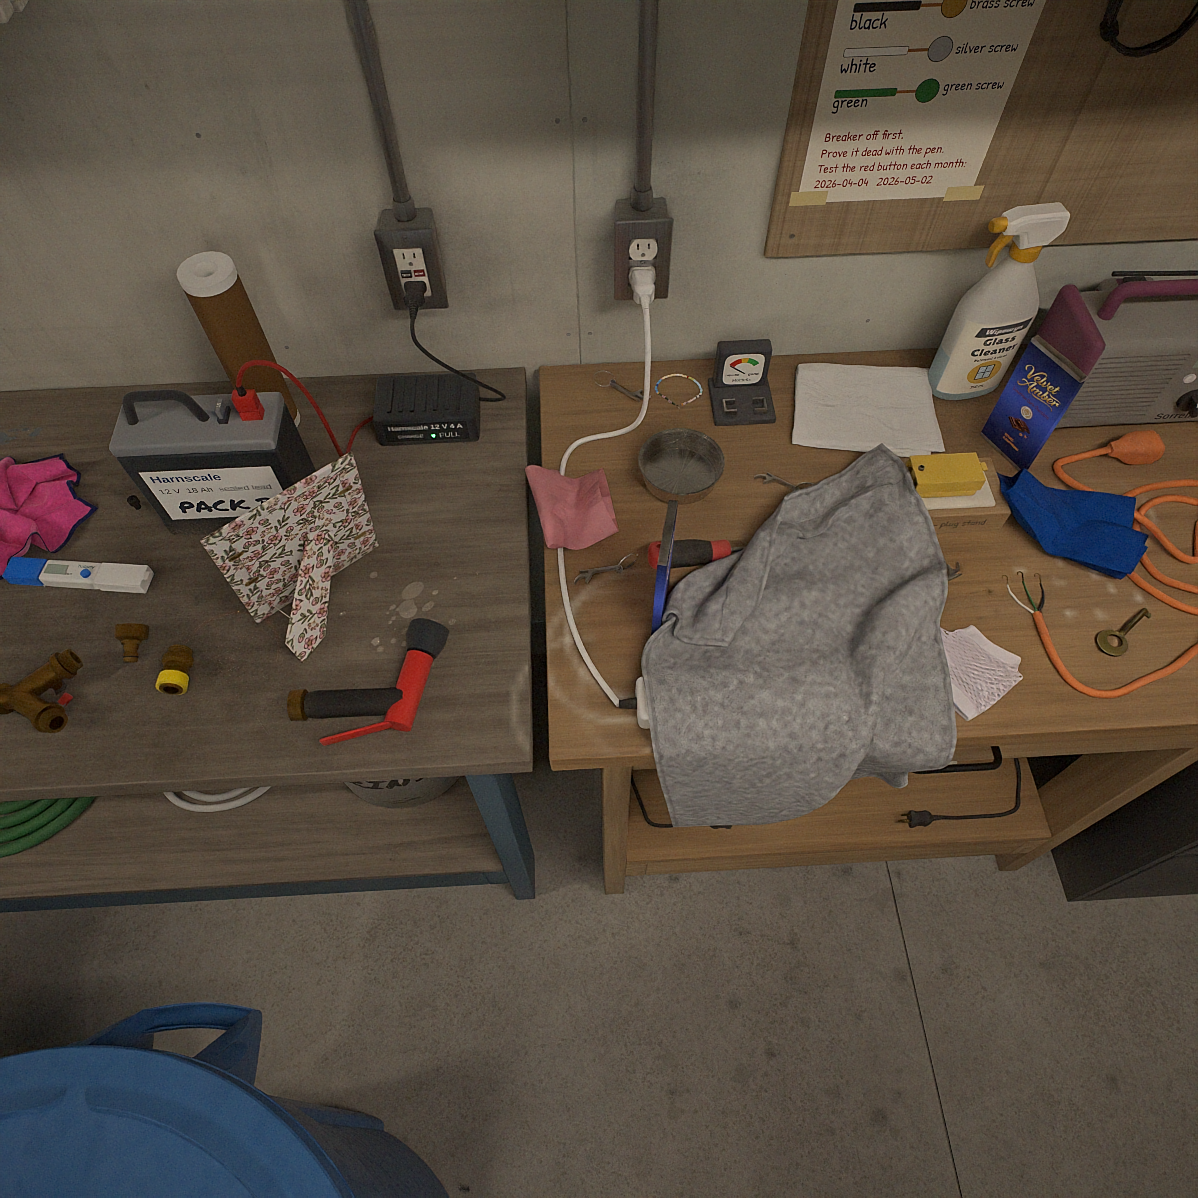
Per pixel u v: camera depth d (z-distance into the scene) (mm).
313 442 1171
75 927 1710
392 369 1240
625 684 979
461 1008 1628
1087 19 874
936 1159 1497
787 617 998
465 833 1547
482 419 1189
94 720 963
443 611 1031
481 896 1733
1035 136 978
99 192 987
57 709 929
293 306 1137
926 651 982
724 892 1732
